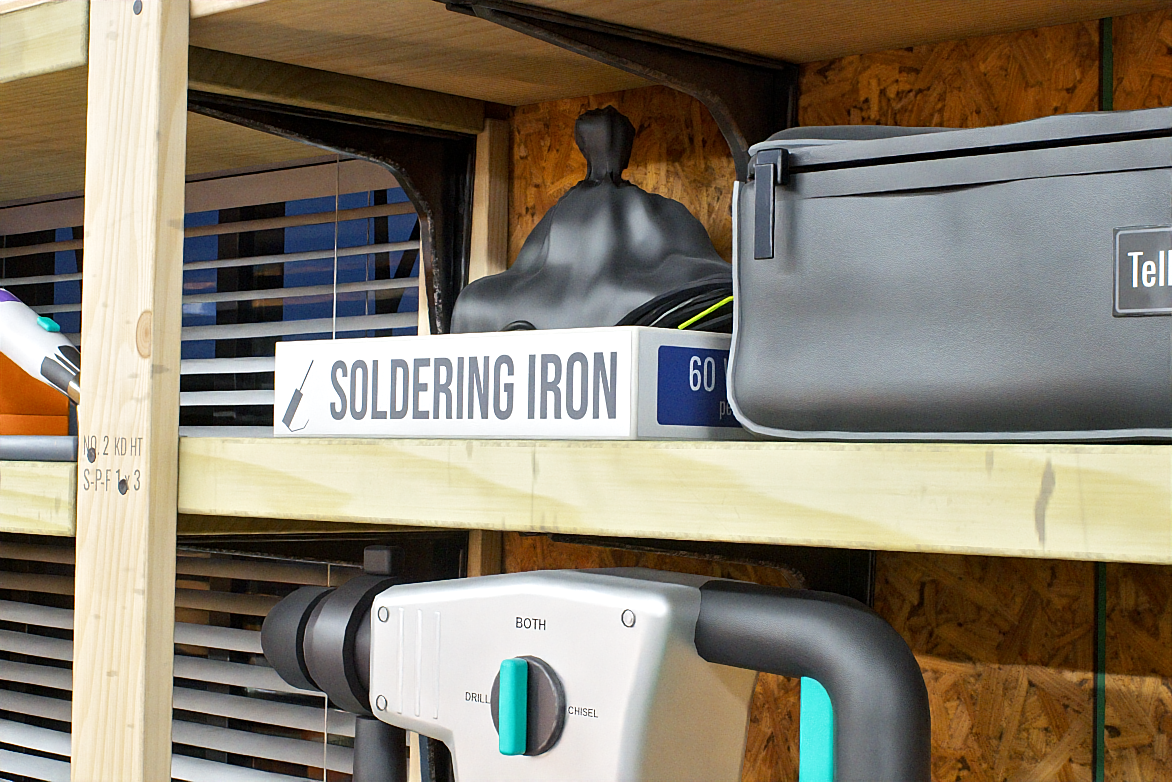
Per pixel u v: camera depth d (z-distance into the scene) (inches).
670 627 32.51
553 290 42.70
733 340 31.59
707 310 37.69
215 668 59.77
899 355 29.30
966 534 27.73
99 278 41.13
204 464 39.72
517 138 50.25
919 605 41.66
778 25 40.35
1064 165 27.49
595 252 42.41
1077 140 27.72
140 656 39.68
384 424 36.77
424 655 35.98
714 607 32.72
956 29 40.40
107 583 40.55
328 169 56.57
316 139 47.34
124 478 40.27
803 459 29.69
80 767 40.99
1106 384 27.07
